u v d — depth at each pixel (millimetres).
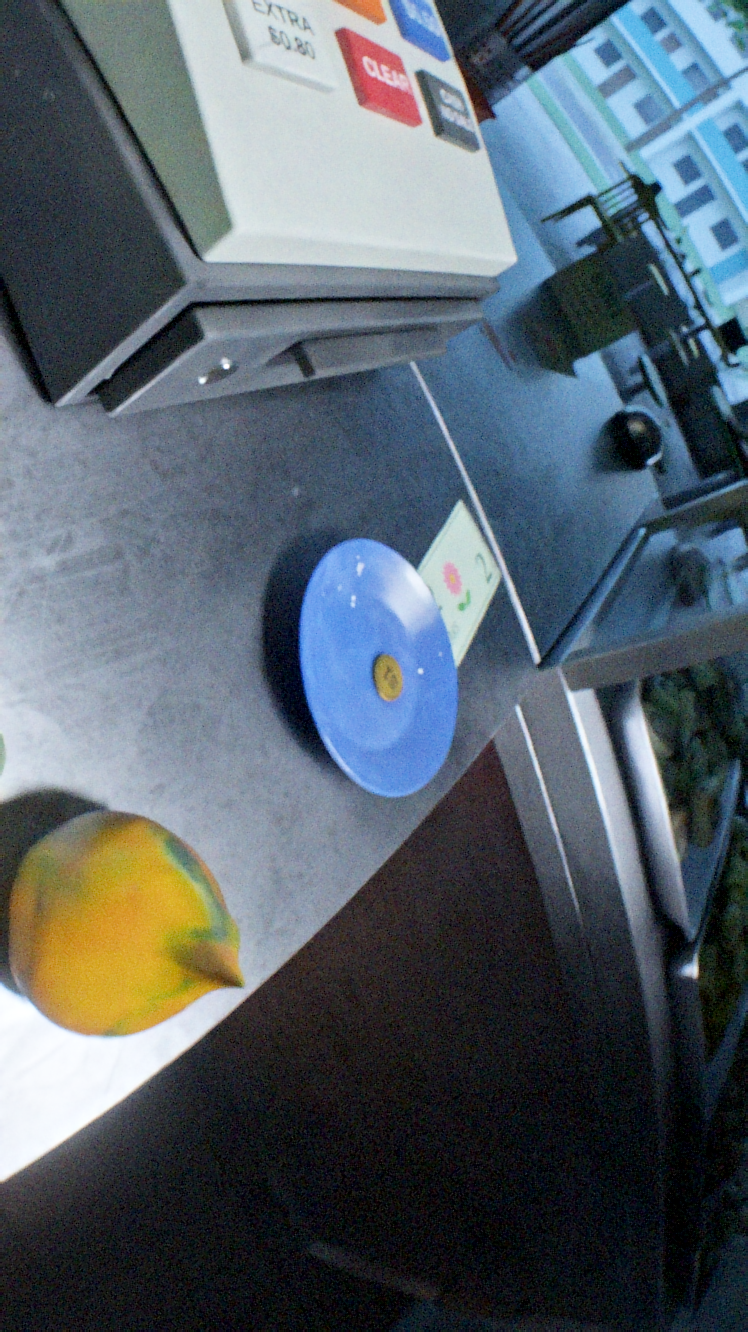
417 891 569
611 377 4036
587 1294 390
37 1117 184
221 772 274
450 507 444
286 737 298
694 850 480
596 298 781
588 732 433
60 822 232
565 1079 445
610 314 774
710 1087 382
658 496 801
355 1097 672
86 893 185
